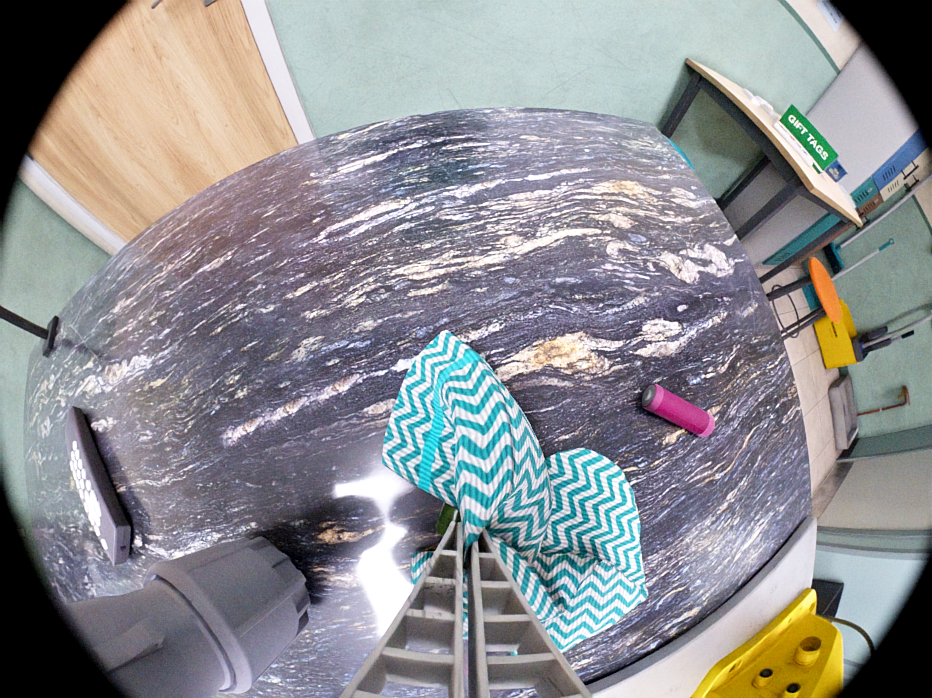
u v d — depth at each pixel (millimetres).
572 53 491
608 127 216
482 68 534
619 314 155
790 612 76
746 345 157
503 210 171
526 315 151
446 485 112
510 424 97
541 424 136
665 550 118
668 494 127
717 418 141
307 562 108
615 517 121
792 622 70
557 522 120
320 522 115
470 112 206
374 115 613
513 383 141
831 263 933
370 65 460
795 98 381
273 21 244
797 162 296
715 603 104
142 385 121
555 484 125
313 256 155
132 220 479
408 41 421
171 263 151
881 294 570
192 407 123
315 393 133
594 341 149
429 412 129
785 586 91
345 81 482
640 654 96
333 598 103
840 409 842
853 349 750
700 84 466
